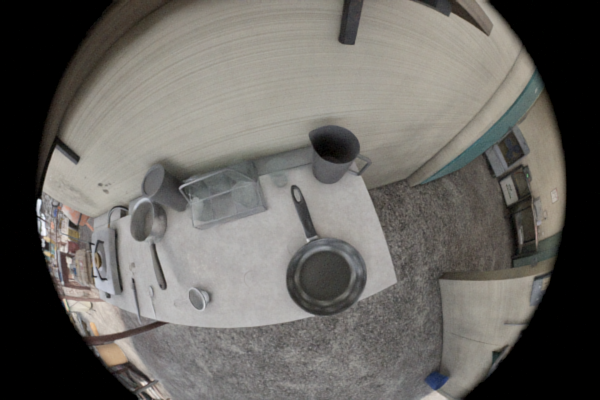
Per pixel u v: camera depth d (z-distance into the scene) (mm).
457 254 1107
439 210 1299
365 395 544
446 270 1059
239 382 649
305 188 467
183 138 322
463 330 508
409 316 928
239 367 744
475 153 950
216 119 315
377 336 884
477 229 1188
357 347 854
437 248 1155
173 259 375
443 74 279
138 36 69
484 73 215
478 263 1021
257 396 571
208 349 792
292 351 857
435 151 911
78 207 236
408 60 251
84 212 293
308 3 134
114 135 191
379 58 251
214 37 151
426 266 1099
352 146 402
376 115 446
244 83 258
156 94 189
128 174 321
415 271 1092
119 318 632
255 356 818
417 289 1025
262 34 175
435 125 566
